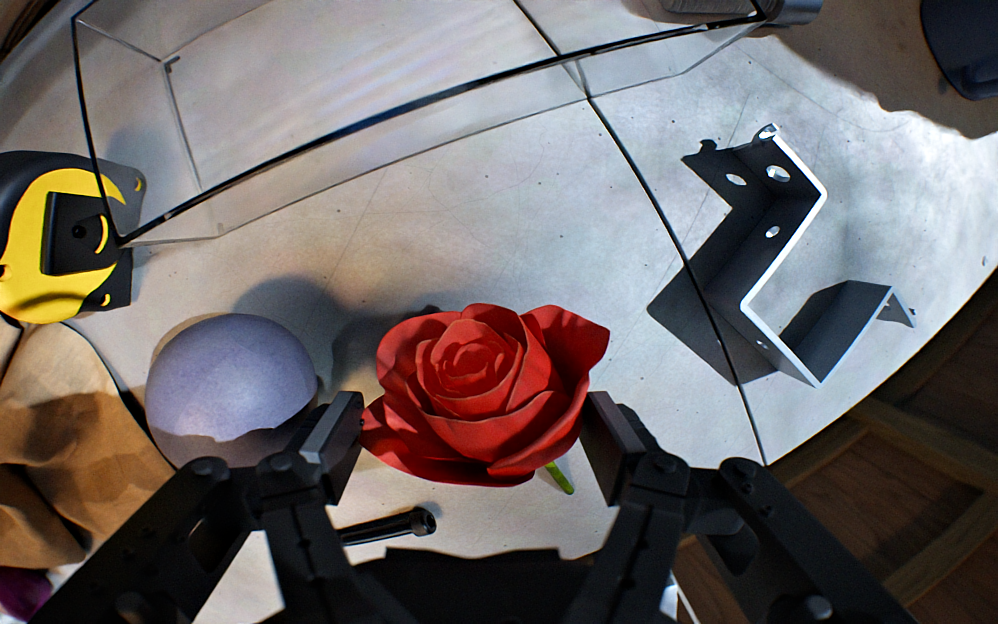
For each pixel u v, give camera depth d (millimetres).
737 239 138
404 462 110
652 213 138
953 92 123
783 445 148
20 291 86
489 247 140
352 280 143
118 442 146
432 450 113
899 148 129
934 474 561
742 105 131
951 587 296
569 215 138
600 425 100
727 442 148
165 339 148
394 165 138
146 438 146
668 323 142
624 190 137
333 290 144
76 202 100
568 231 139
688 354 143
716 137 133
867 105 128
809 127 131
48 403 126
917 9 117
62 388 133
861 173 132
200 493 63
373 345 146
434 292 143
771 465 1000
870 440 816
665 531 51
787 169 115
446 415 105
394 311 144
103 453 153
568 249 140
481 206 139
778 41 127
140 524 51
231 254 143
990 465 412
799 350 139
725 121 132
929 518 475
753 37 127
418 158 137
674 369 144
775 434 147
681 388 145
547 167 137
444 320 128
